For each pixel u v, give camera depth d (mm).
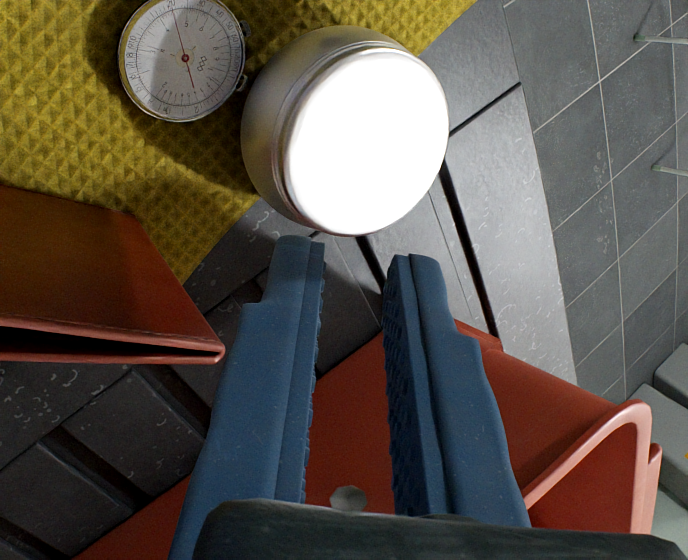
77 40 216
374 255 345
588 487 368
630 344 2726
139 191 256
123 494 334
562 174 1897
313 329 111
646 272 2501
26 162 226
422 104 253
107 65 227
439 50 306
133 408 305
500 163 366
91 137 236
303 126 229
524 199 392
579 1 1610
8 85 210
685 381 2928
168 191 263
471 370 107
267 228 300
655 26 1834
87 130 234
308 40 238
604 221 2146
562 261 2108
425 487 81
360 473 294
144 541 312
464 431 91
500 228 392
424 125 258
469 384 102
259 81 241
